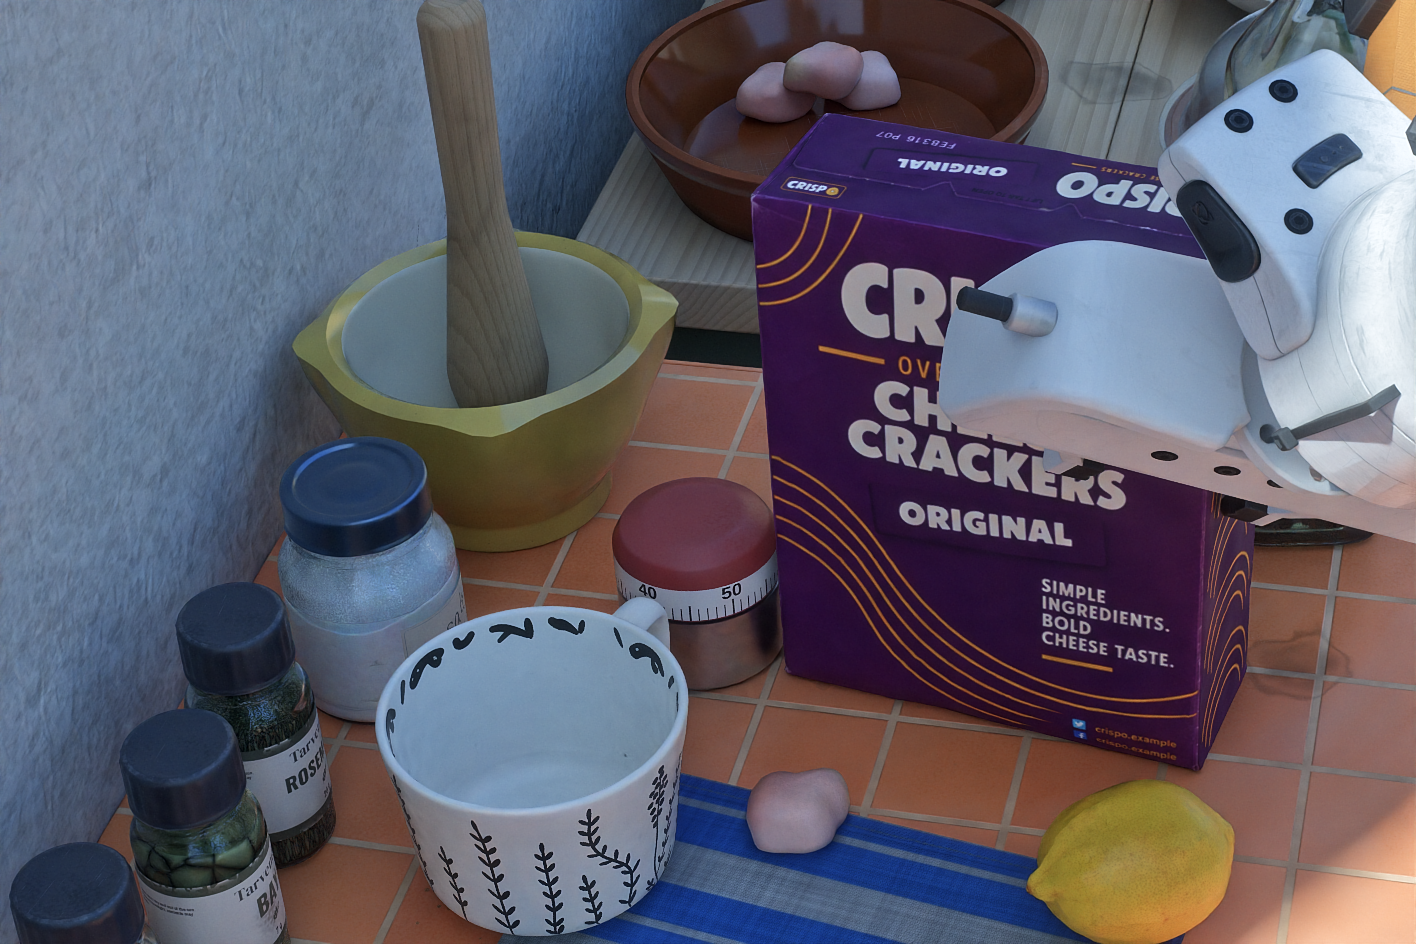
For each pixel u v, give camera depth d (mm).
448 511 1151
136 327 1047
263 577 1171
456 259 1142
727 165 1408
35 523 987
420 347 1210
